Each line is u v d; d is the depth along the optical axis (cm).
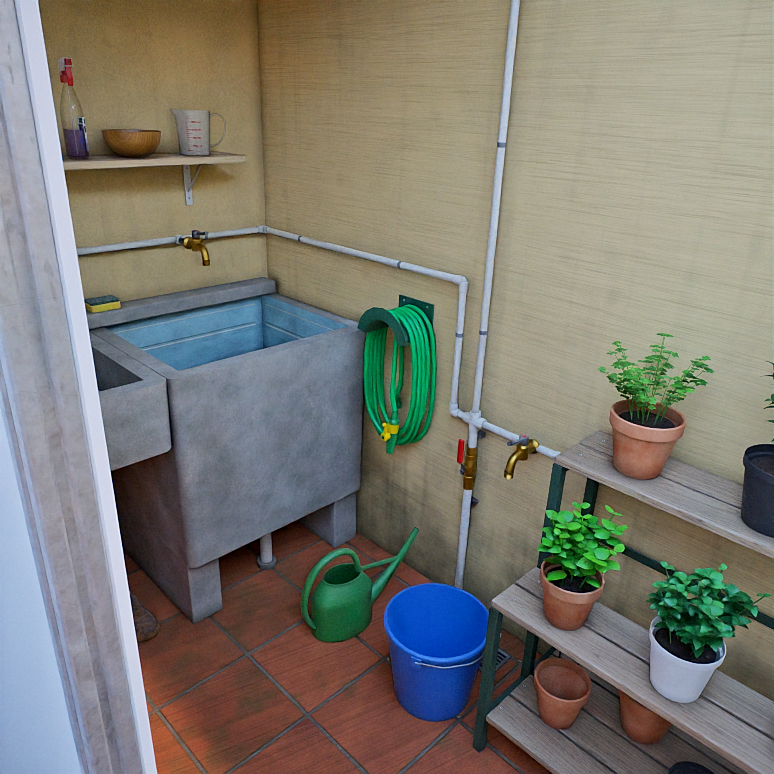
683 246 145.1
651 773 157.1
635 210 150.7
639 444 144.1
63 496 23.4
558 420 180.9
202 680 195.3
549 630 149.3
